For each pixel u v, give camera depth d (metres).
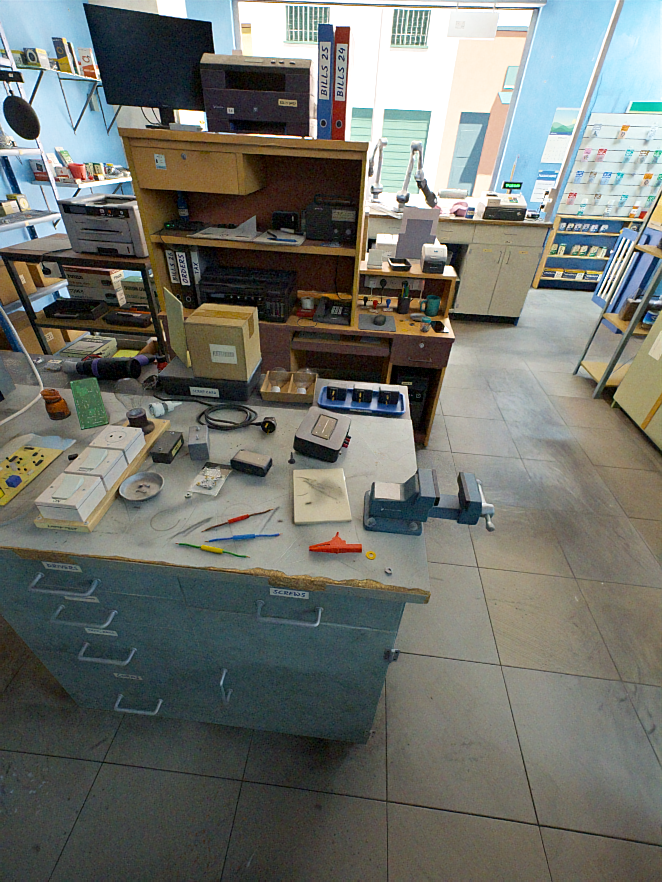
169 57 1.652
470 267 3.776
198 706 1.084
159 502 0.782
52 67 2.703
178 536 0.718
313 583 0.658
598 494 2.119
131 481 0.809
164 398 1.087
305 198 2.051
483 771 1.165
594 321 4.270
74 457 0.868
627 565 1.763
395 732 1.229
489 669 1.388
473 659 1.412
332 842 1.037
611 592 1.652
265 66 1.512
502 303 3.942
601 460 2.353
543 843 1.056
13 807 1.070
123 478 0.806
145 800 1.087
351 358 2.656
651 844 1.067
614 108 4.202
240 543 0.711
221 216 2.141
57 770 1.131
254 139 1.587
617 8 2.767
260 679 0.940
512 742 1.224
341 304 2.111
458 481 0.750
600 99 4.171
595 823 1.091
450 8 3.970
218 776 1.131
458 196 3.819
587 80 4.098
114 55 1.601
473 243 3.662
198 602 0.762
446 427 2.563
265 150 1.618
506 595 1.618
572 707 1.308
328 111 1.572
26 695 1.273
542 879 1.005
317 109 1.571
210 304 1.096
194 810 1.075
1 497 0.770
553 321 4.225
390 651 0.797
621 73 4.048
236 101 1.577
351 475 0.868
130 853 1.010
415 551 0.713
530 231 3.556
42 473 0.834
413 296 2.278
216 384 1.070
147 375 1.201
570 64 4.042
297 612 0.749
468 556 1.763
